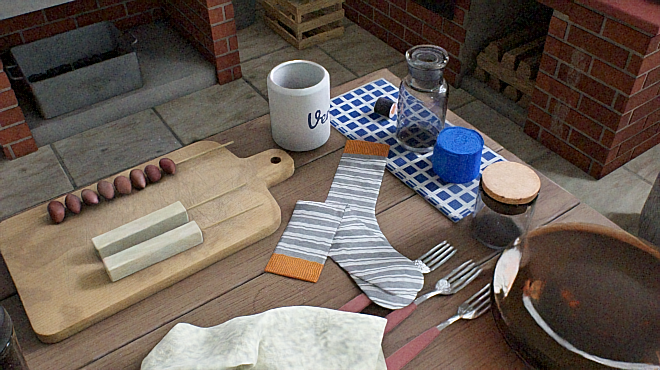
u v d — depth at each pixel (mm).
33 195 1956
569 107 1956
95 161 2080
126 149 2127
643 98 1817
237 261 744
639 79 1731
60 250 737
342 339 634
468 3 2143
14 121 2015
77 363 641
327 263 739
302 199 824
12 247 741
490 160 876
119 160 2083
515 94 2209
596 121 1891
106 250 718
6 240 750
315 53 2599
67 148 2135
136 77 2233
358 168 867
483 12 2216
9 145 2053
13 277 706
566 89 1934
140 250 706
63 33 2280
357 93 1005
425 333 651
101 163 2072
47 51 2282
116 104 2218
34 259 727
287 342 636
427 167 865
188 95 2372
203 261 726
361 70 2495
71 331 662
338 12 2623
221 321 679
